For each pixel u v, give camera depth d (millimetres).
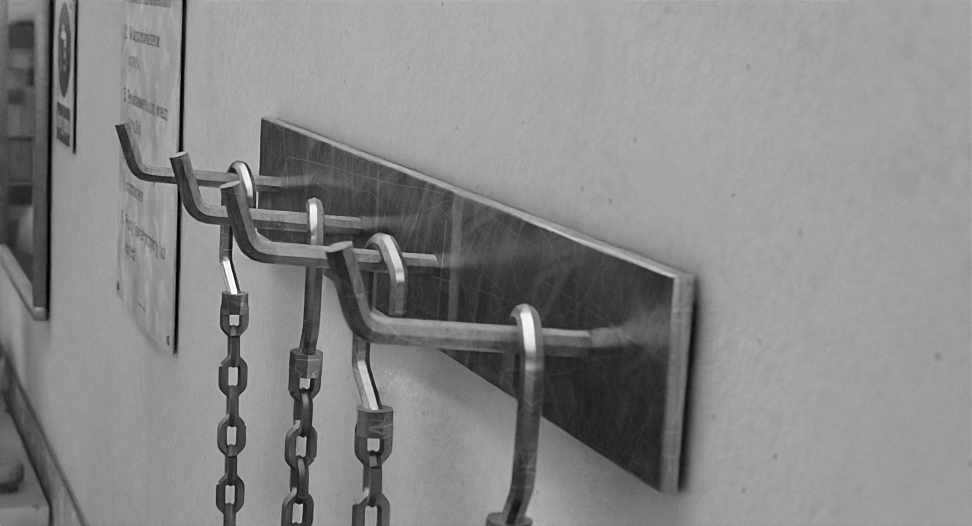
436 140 643
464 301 594
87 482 1497
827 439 396
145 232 1189
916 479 364
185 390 1090
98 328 1427
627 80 491
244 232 598
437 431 646
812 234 400
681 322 450
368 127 721
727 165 437
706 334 449
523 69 563
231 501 972
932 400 358
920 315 361
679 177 462
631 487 492
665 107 469
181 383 1102
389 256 607
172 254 1099
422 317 635
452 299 605
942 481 355
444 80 633
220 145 987
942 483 355
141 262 1205
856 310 384
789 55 409
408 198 649
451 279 606
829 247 394
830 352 394
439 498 644
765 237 420
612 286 483
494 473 591
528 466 485
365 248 621
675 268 465
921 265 361
